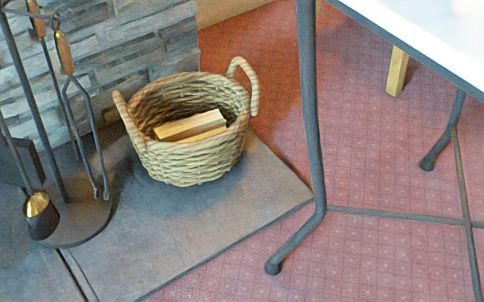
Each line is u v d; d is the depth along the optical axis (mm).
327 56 1735
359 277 1211
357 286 1197
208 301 1174
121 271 1208
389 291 1189
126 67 1435
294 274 1217
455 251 1256
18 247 1250
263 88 1633
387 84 1606
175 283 1203
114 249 1246
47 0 1225
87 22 1302
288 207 1325
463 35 547
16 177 1249
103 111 1490
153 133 1448
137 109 1368
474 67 518
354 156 1451
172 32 1451
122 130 1499
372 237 1281
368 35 1809
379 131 1513
